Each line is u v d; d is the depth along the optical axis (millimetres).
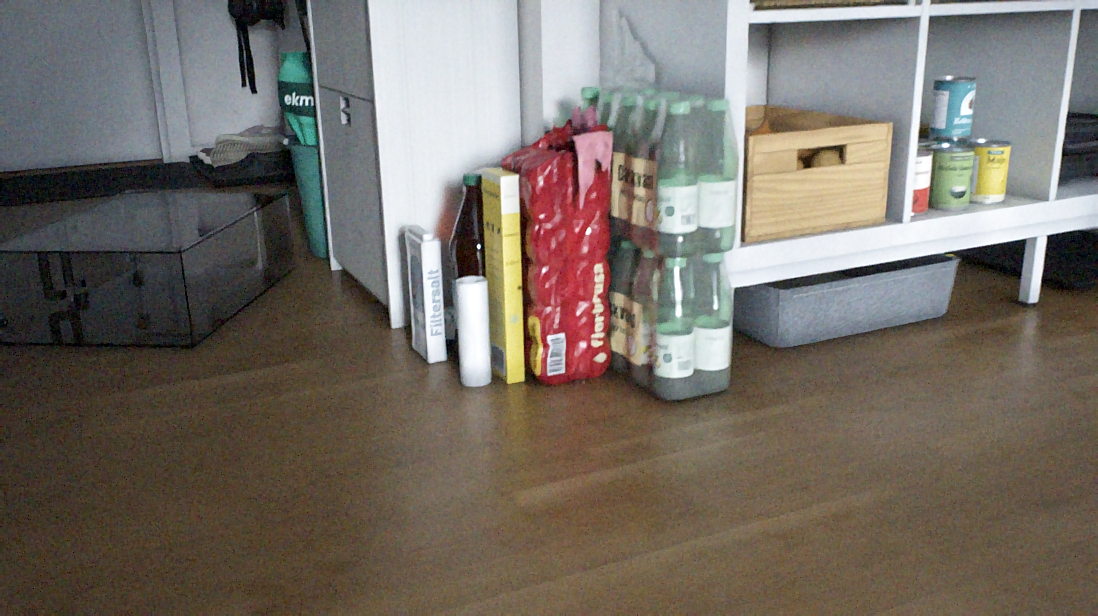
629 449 1359
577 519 1183
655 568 1079
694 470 1296
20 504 1251
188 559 1118
